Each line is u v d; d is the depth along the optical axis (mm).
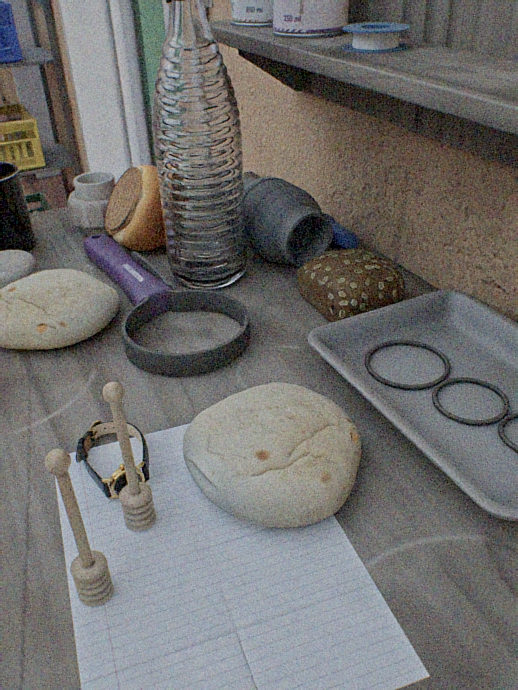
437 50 531
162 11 2027
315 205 696
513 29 482
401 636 345
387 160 695
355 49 542
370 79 482
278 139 907
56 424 504
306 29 603
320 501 391
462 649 338
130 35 2054
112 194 766
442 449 461
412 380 531
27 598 373
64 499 327
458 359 554
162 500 433
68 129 2236
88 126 2130
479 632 346
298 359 567
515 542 395
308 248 710
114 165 2231
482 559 385
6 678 334
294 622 354
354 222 787
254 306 649
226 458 411
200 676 331
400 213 699
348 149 756
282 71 746
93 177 811
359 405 511
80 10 1958
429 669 330
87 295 600
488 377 531
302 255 704
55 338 573
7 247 748
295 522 392
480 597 364
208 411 454
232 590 373
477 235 602
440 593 367
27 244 768
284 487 392
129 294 644
